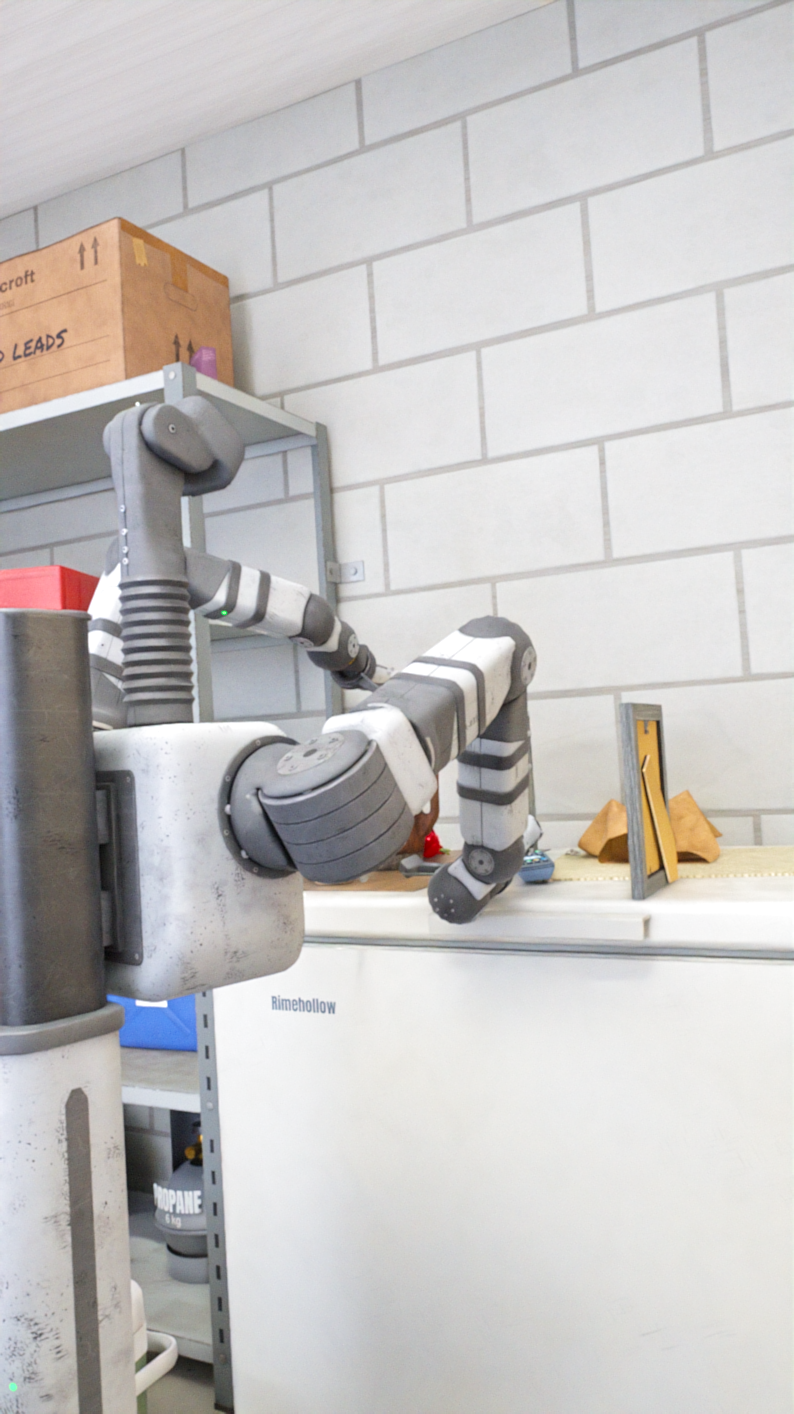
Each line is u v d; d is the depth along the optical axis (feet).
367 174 7.223
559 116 6.598
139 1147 8.056
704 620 6.165
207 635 5.986
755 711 6.026
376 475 7.168
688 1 6.239
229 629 7.116
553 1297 4.166
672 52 6.280
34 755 2.724
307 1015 4.698
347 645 4.696
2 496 8.553
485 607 6.793
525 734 3.757
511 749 3.665
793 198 5.961
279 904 3.066
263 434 7.327
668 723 6.251
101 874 3.023
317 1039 4.673
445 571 6.926
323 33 6.796
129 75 7.096
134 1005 6.865
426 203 7.017
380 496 7.159
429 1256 4.414
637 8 6.378
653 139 6.327
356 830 2.754
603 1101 4.081
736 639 6.081
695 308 6.205
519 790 3.769
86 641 2.872
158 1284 6.516
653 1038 3.995
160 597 3.274
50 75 7.048
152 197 8.086
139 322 6.572
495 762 3.666
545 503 6.615
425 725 3.027
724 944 3.872
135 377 6.119
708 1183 3.898
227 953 2.955
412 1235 4.451
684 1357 3.931
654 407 6.310
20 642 2.724
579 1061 4.126
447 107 6.953
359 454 7.231
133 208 8.171
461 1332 4.344
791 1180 3.766
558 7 6.608
